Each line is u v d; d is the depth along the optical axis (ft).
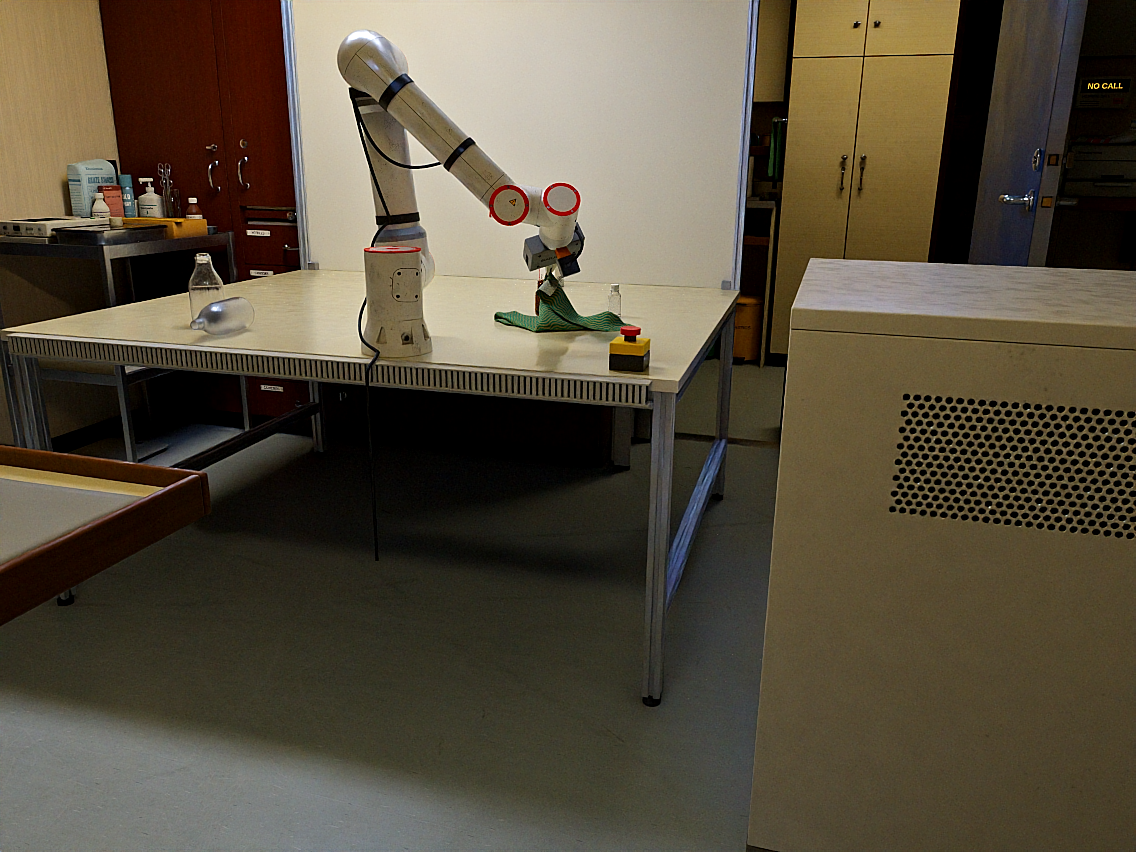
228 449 9.321
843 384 3.558
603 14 8.950
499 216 5.768
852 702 3.922
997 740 3.776
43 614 7.247
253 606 7.416
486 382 5.632
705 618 7.305
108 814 5.053
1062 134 6.714
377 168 6.129
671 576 6.436
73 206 10.669
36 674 6.408
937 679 3.780
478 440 11.262
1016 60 8.458
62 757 5.527
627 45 8.969
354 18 9.651
